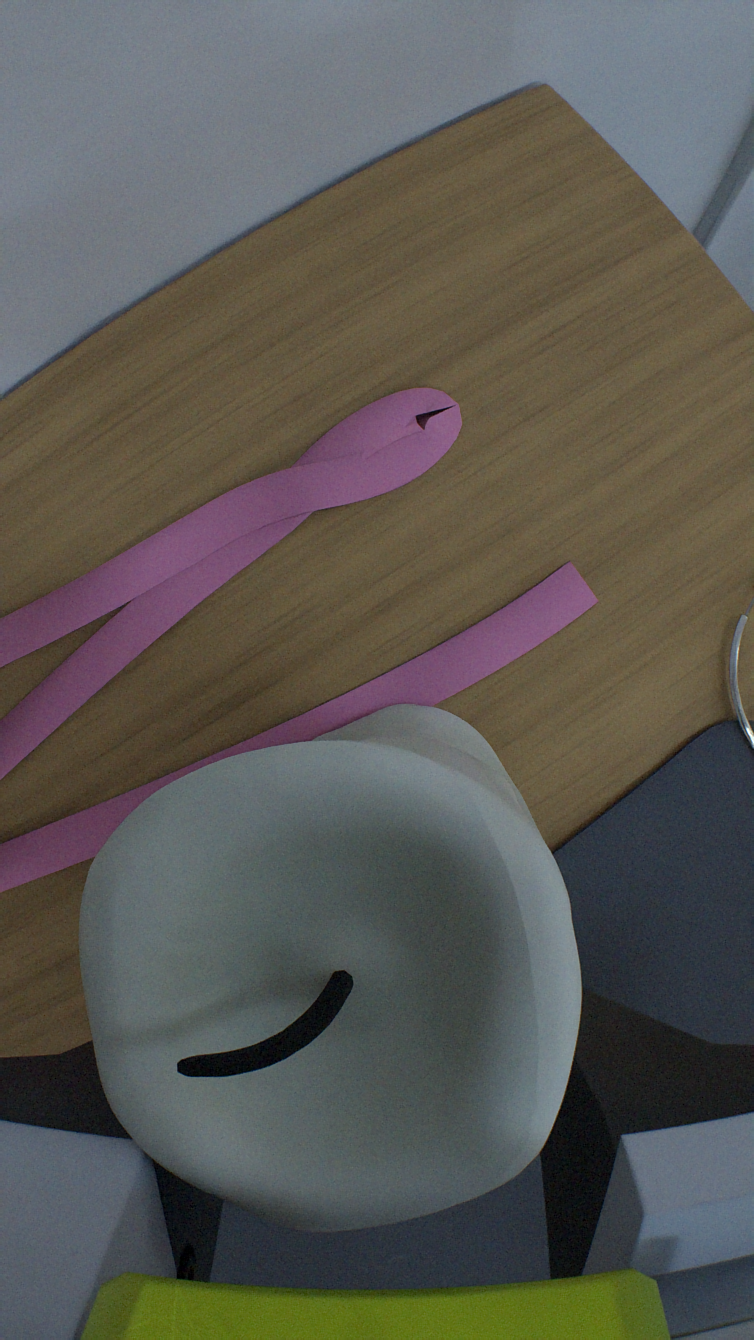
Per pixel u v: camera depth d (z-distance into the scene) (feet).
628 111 0.728
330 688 0.597
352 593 0.599
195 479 0.623
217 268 0.634
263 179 0.588
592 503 0.577
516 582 0.582
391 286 0.611
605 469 0.577
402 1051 0.226
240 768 0.224
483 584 0.585
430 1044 0.222
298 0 0.418
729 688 0.551
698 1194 0.176
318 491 0.596
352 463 0.599
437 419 0.593
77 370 0.646
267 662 0.605
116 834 0.228
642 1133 0.207
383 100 0.558
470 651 0.578
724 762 0.539
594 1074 0.261
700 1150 0.193
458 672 0.578
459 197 0.609
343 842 0.227
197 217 0.592
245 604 0.610
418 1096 0.216
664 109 0.753
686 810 0.541
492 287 0.599
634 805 0.547
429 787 0.220
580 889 0.549
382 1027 0.232
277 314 0.623
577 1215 0.241
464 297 0.602
